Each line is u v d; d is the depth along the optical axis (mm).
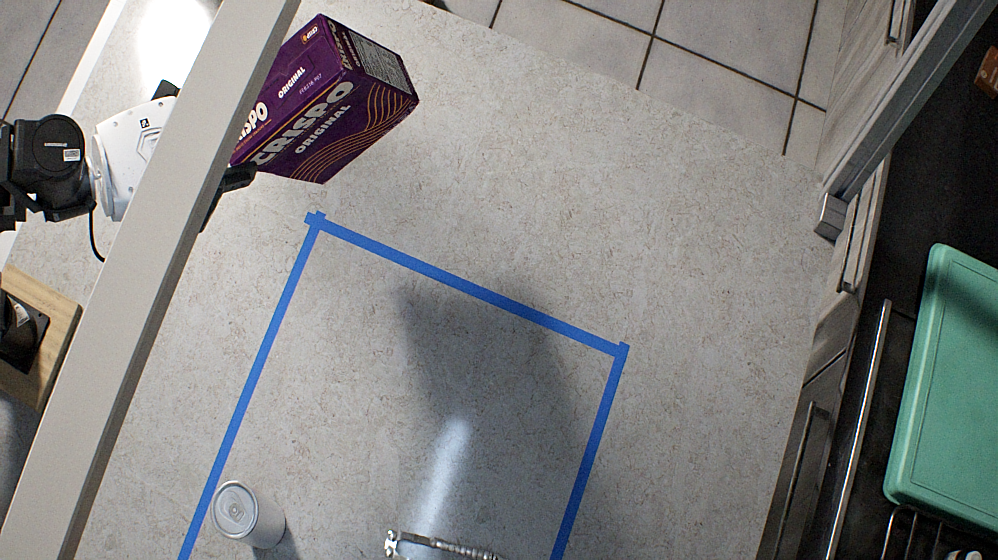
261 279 1294
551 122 1358
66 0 2425
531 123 1358
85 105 1368
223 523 1054
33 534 402
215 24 473
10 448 1224
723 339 1273
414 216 1319
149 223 444
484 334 1274
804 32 2396
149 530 1198
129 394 431
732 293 1291
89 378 423
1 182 821
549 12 2403
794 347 1270
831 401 1454
